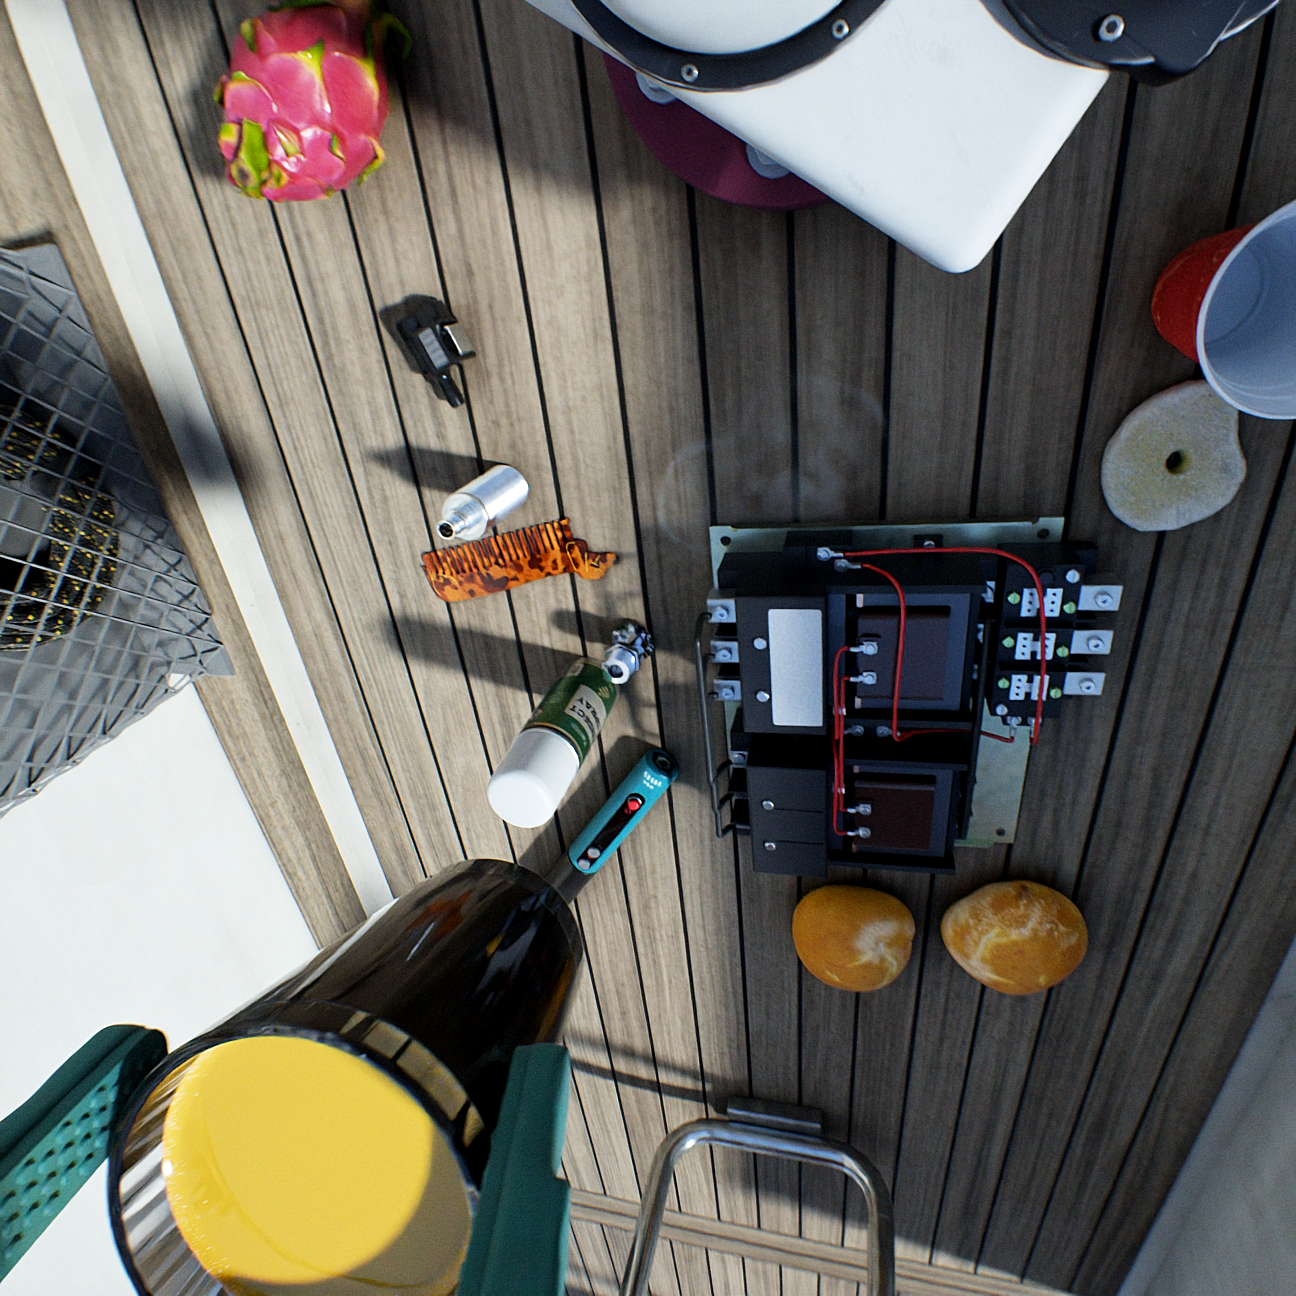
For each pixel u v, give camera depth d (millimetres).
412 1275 140
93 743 475
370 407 492
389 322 460
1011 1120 698
